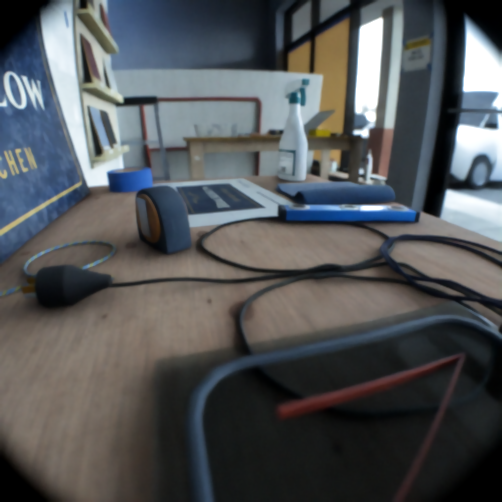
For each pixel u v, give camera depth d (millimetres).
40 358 174
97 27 968
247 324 211
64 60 766
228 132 2000
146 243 367
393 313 220
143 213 329
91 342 192
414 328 181
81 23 875
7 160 355
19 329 201
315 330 204
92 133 1024
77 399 147
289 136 766
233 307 232
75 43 842
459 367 144
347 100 2803
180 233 329
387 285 261
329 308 229
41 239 388
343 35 2725
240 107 2685
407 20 1711
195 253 335
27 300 239
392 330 177
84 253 338
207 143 1987
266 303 236
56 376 161
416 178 1924
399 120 1995
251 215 482
